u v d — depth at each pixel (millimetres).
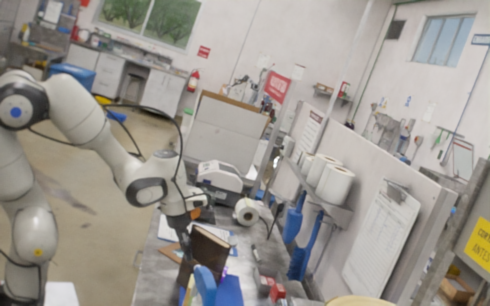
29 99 745
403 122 6663
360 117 8254
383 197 1145
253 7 7713
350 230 1321
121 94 7442
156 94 7082
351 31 8397
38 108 769
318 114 1950
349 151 1506
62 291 1214
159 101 7131
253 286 1452
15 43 4673
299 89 8431
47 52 4904
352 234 1301
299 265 1465
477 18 5561
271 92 2816
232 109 2292
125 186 1035
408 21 7520
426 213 990
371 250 1120
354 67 8632
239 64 7947
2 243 2280
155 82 7020
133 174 1049
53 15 5225
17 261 867
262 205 2323
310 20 8097
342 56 8493
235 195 2085
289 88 2295
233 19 7671
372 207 1184
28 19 6523
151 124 6798
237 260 1594
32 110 757
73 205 3163
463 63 5599
